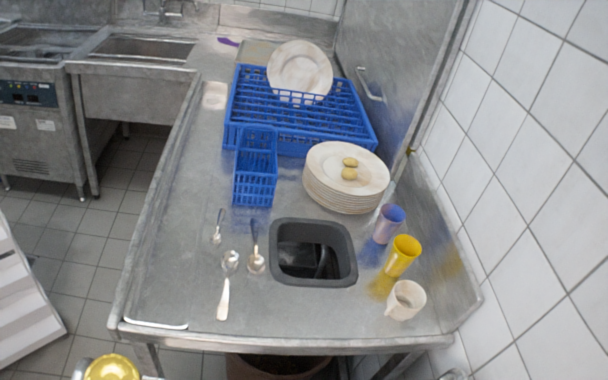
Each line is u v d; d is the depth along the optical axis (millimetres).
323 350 693
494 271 657
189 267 864
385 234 930
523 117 618
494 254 665
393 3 1211
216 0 2011
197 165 1171
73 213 1884
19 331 1253
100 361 461
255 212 968
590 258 435
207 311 715
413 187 1021
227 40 1951
